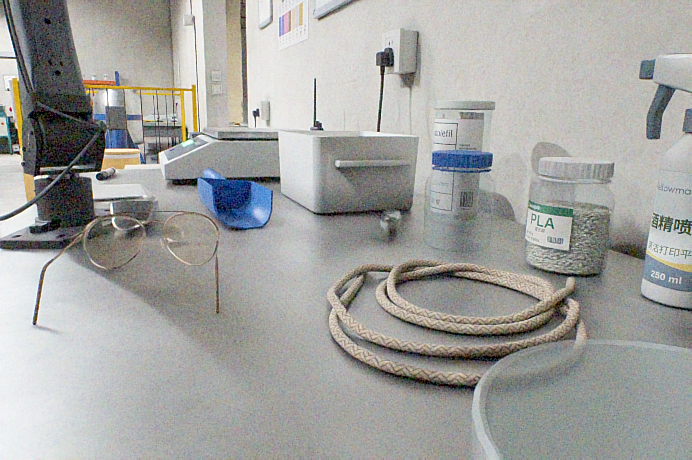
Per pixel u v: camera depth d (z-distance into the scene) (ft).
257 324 1.214
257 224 2.262
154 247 1.880
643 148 1.929
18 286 1.442
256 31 8.061
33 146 1.902
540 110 2.416
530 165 2.502
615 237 2.071
